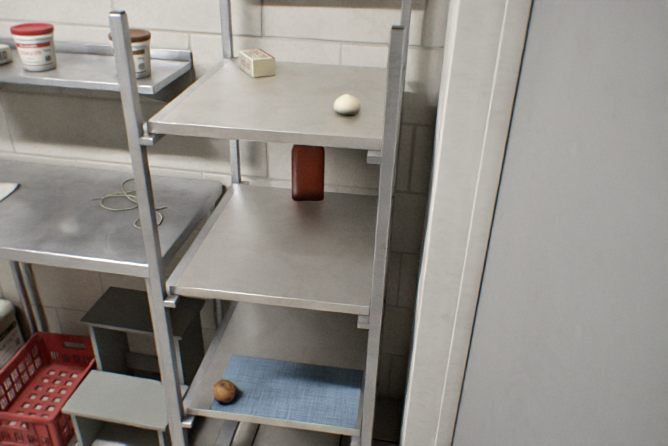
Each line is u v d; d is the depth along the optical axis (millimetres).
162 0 1657
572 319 385
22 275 2217
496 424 629
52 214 1685
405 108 1686
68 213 1692
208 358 1674
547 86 553
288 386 1581
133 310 1979
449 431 1052
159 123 1102
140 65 1542
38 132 1944
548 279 464
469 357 947
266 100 1292
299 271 1389
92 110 1869
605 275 330
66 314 2338
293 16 1614
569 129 449
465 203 842
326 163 1815
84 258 1497
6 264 2263
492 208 826
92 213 1695
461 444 927
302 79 1439
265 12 1622
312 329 1789
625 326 291
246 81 1413
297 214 1630
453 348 959
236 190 1749
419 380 1021
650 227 274
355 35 1610
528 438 473
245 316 1836
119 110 1852
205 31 1678
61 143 1950
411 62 1620
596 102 385
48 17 1742
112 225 1639
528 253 556
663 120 272
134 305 2003
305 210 1651
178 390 1428
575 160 422
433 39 1579
